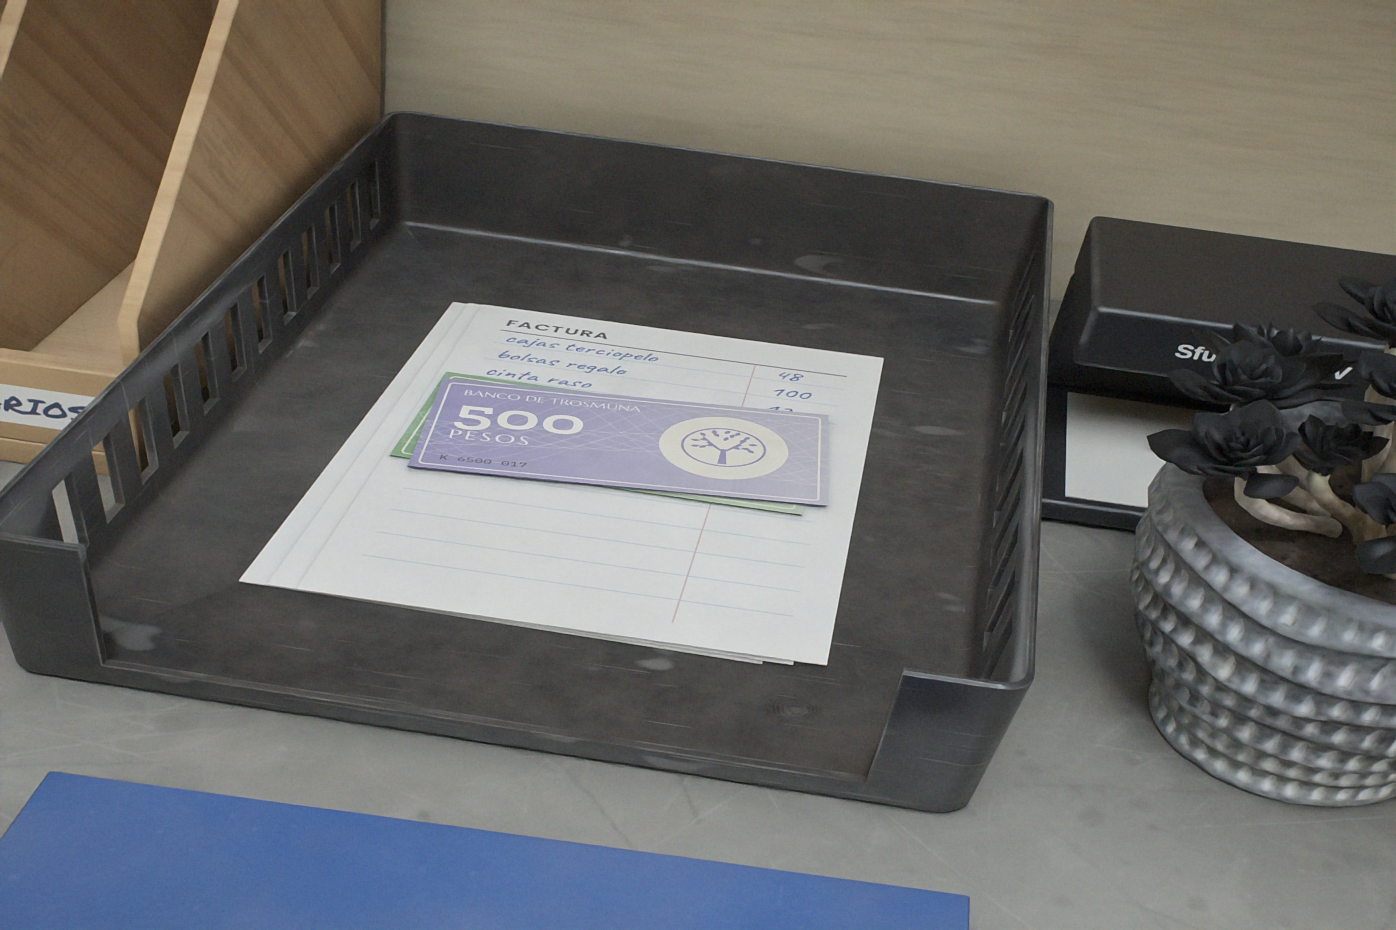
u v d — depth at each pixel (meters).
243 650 0.490
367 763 0.460
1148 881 0.449
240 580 0.516
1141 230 0.613
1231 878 0.453
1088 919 0.436
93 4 0.590
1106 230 0.610
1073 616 0.546
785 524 0.565
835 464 0.600
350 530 0.540
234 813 0.423
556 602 0.518
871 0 0.667
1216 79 0.668
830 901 0.416
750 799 0.462
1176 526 0.440
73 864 0.404
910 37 0.675
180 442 0.557
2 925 0.387
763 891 0.417
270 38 0.578
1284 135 0.680
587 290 0.703
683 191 0.712
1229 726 0.461
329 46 0.636
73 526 0.539
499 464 0.577
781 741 0.478
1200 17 0.653
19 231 0.578
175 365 0.544
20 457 0.564
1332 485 0.466
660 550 0.546
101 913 0.393
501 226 0.735
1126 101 0.680
